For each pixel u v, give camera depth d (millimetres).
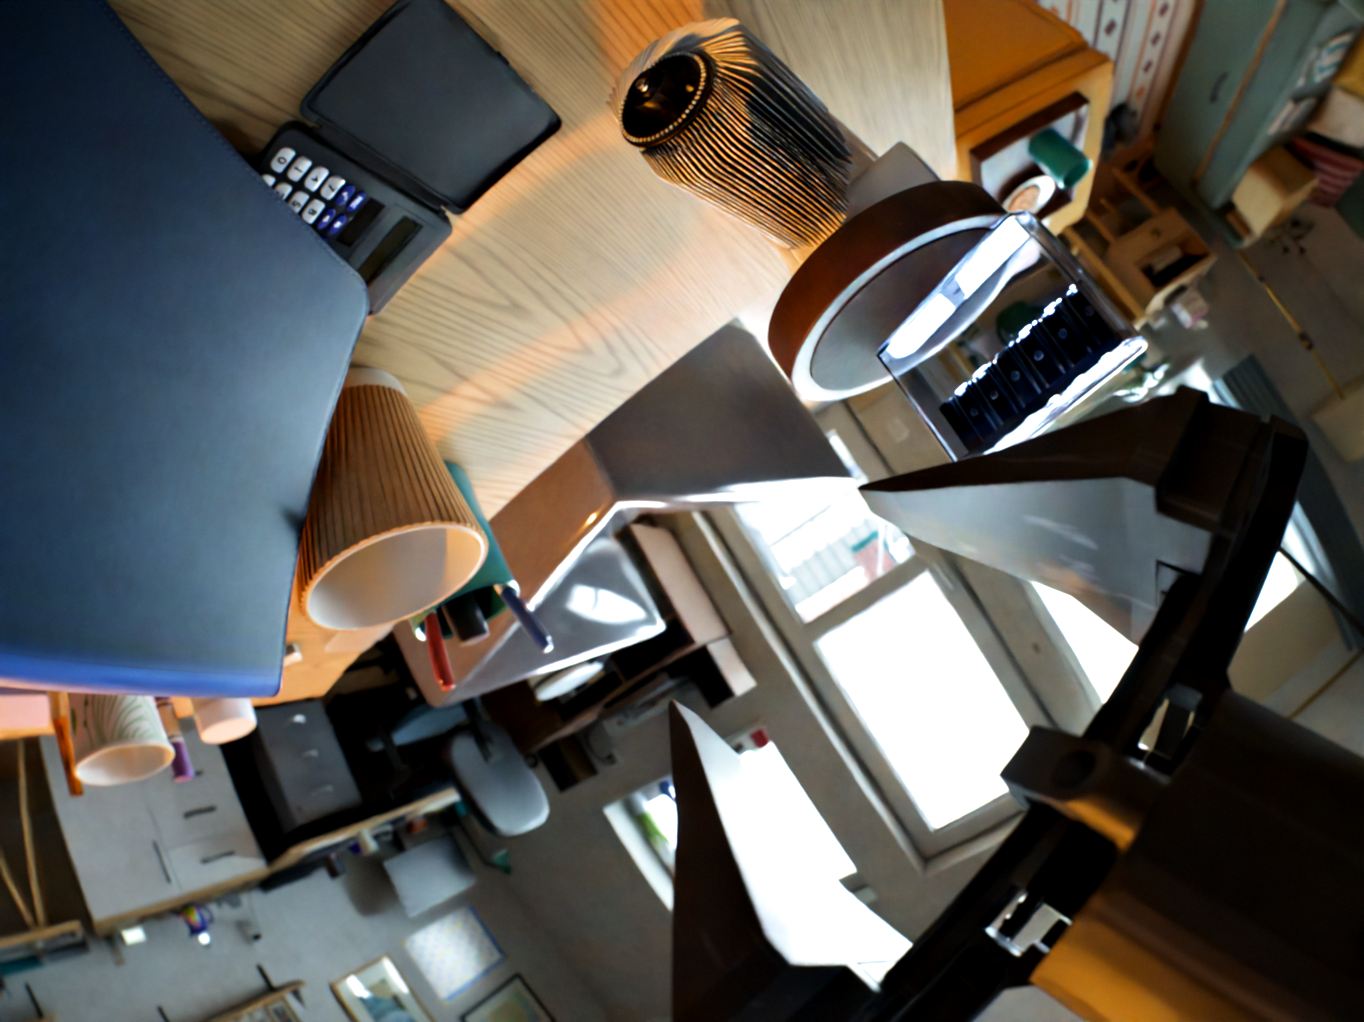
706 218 304
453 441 347
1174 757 97
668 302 358
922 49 243
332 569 247
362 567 266
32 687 54
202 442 122
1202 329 2239
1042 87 740
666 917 2787
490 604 388
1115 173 1937
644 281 326
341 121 128
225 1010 1031
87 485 76
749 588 2899
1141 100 1494
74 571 73
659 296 347
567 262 275
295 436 169
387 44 113
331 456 209
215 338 119
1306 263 2064
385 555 279
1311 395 2077
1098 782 62
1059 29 724
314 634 422
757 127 163
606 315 334
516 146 190
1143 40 1162
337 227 159
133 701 176
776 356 223
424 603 282
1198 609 79
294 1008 1348
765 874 86
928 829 2606
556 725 2457
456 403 317
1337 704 1843
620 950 2858
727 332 1149
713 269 352
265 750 1687
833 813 2591
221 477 133
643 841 2996
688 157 156
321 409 181
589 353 358
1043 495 102
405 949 2120
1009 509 113
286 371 157
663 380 829
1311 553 1943
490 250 235
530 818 1985
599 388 401
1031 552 121
